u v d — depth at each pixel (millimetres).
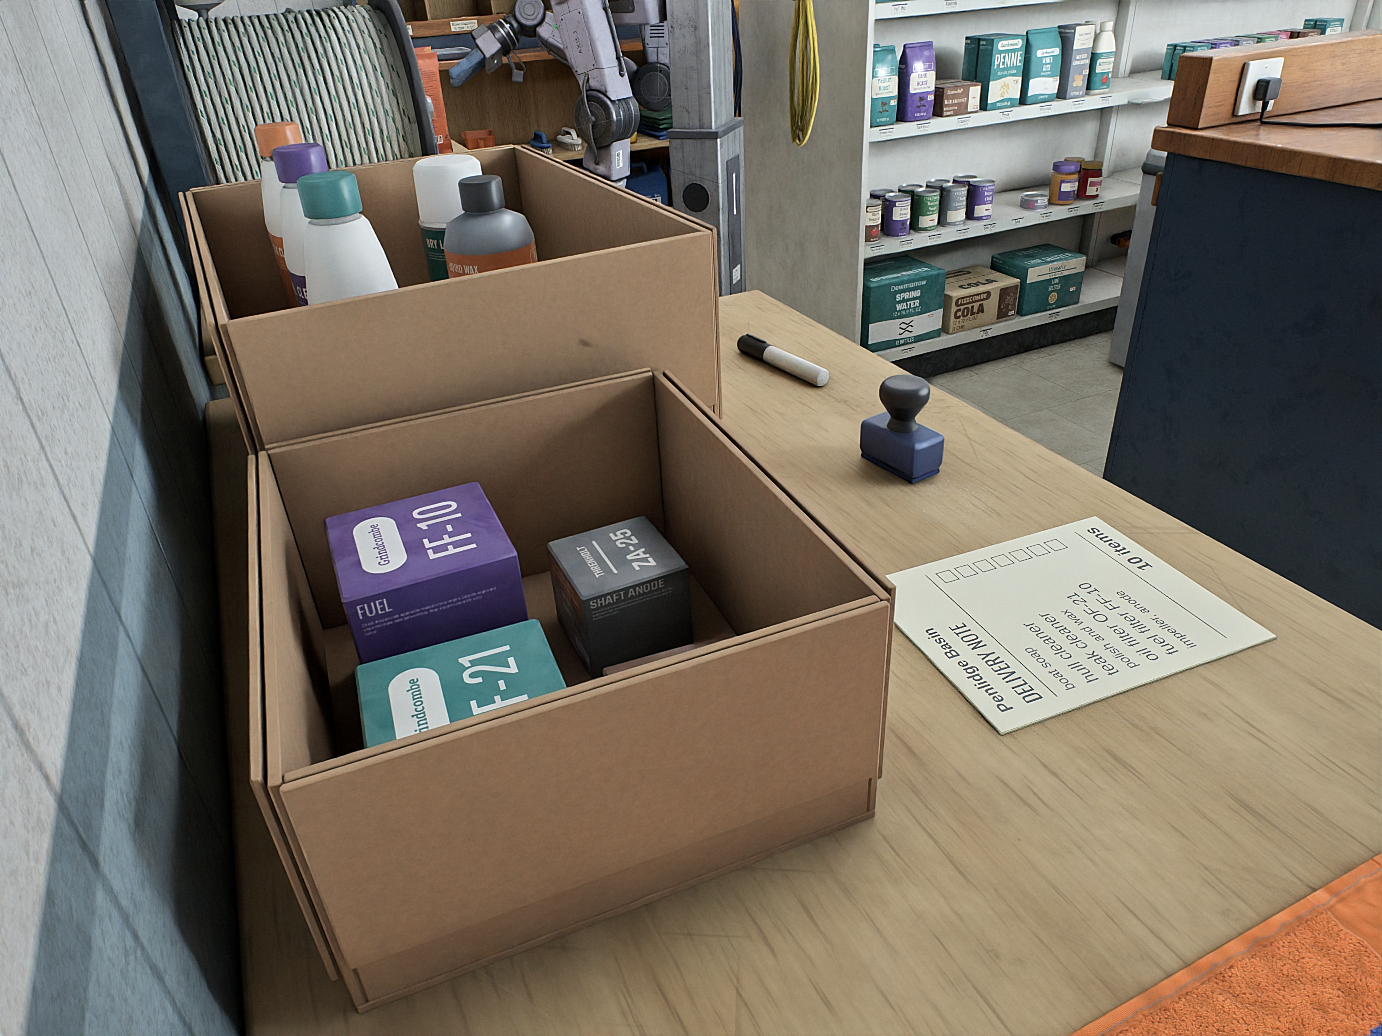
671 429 588
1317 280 1505
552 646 566
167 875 343
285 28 1131
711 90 1857
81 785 281
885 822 448
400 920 356
